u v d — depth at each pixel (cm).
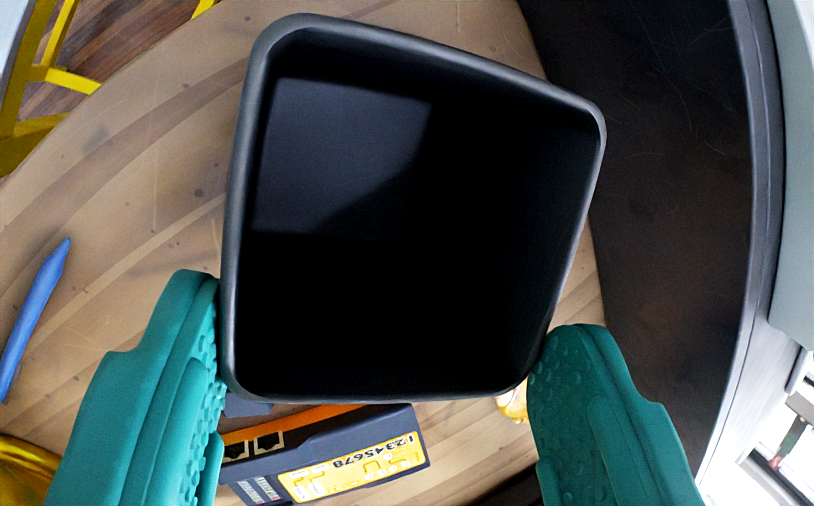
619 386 6.8
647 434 5.8
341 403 8.0
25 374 13.8
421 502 25.8
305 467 18.4
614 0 10.3
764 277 11.3
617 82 12.8
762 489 190.0
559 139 8.8
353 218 16.3
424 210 15.7
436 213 14.7
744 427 20.0
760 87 7.6
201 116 13.4
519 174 10.2
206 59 12.6
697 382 16.2
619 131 14.3
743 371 14.1
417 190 16.4
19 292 12.6
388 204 16.5
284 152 14.5
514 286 10.1
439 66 6.9
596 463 6.3
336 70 11.7
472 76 7.1
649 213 15.1
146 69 11.9
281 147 14.4
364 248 16.6
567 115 8.2
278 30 5.2
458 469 25.4
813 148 7.7
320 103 14.2
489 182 11.6
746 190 9.3
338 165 15.3
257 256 13.6
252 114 5.6
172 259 14.9
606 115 14.5
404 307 12.5
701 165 10.9
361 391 8.2
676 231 13.9
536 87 6.8
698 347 15.3
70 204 12.6
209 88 13.1
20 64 18.3
